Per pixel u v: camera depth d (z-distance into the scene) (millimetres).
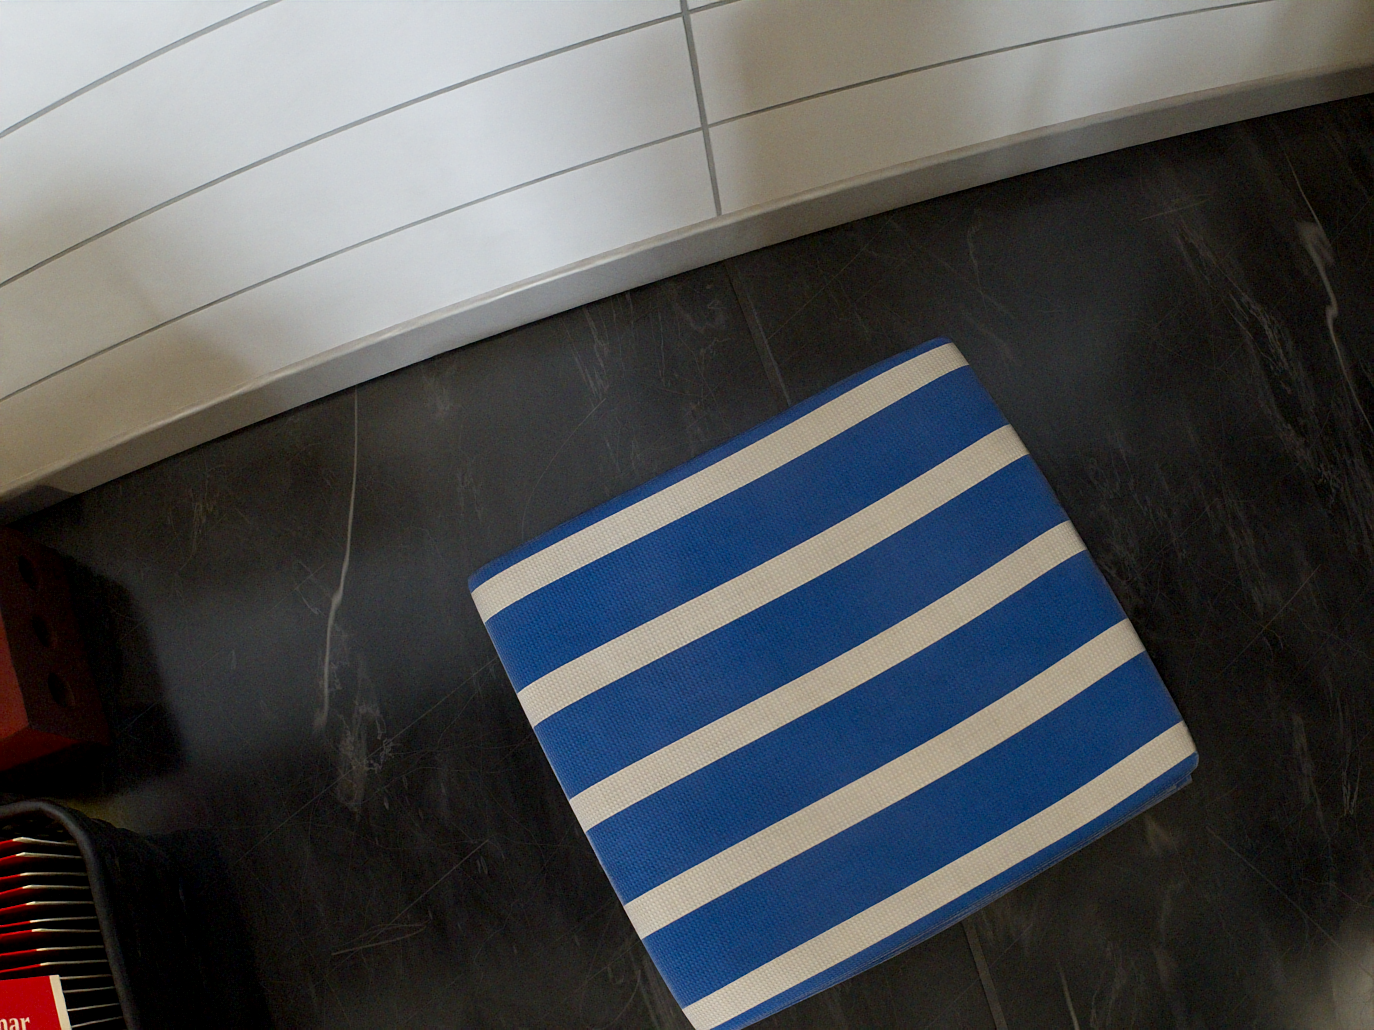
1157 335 344
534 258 335
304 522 354
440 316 344
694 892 298
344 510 353
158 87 216
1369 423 328
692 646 321
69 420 325
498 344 365
